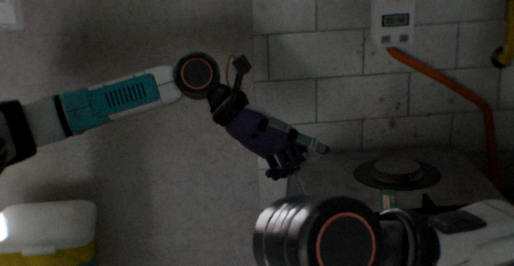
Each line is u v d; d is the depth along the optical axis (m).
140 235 1.944
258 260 0.612
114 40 1.750
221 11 1.747
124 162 1.865
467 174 1.736
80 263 1.614
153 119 1.830
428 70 1.789
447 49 1.821
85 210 1.694
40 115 1.299
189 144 1.863
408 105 1.866
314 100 1.839
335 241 0.566
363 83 1.834
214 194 1.920
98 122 1.320
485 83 1.862
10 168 1.844
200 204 1.927
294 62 1.798
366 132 1.883
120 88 1.313
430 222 0.648
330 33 1.780
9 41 1.729
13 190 1.866
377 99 1.852
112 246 1.949
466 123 1.898
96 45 1.750
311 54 1.795
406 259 0.613
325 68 1.811
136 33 1.748
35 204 1.730
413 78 1.840
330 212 0.567
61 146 1.835
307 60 1.799
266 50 1.781
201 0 1.733
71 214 1.674
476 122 1.900
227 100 1.319
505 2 1.790
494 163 1.887
